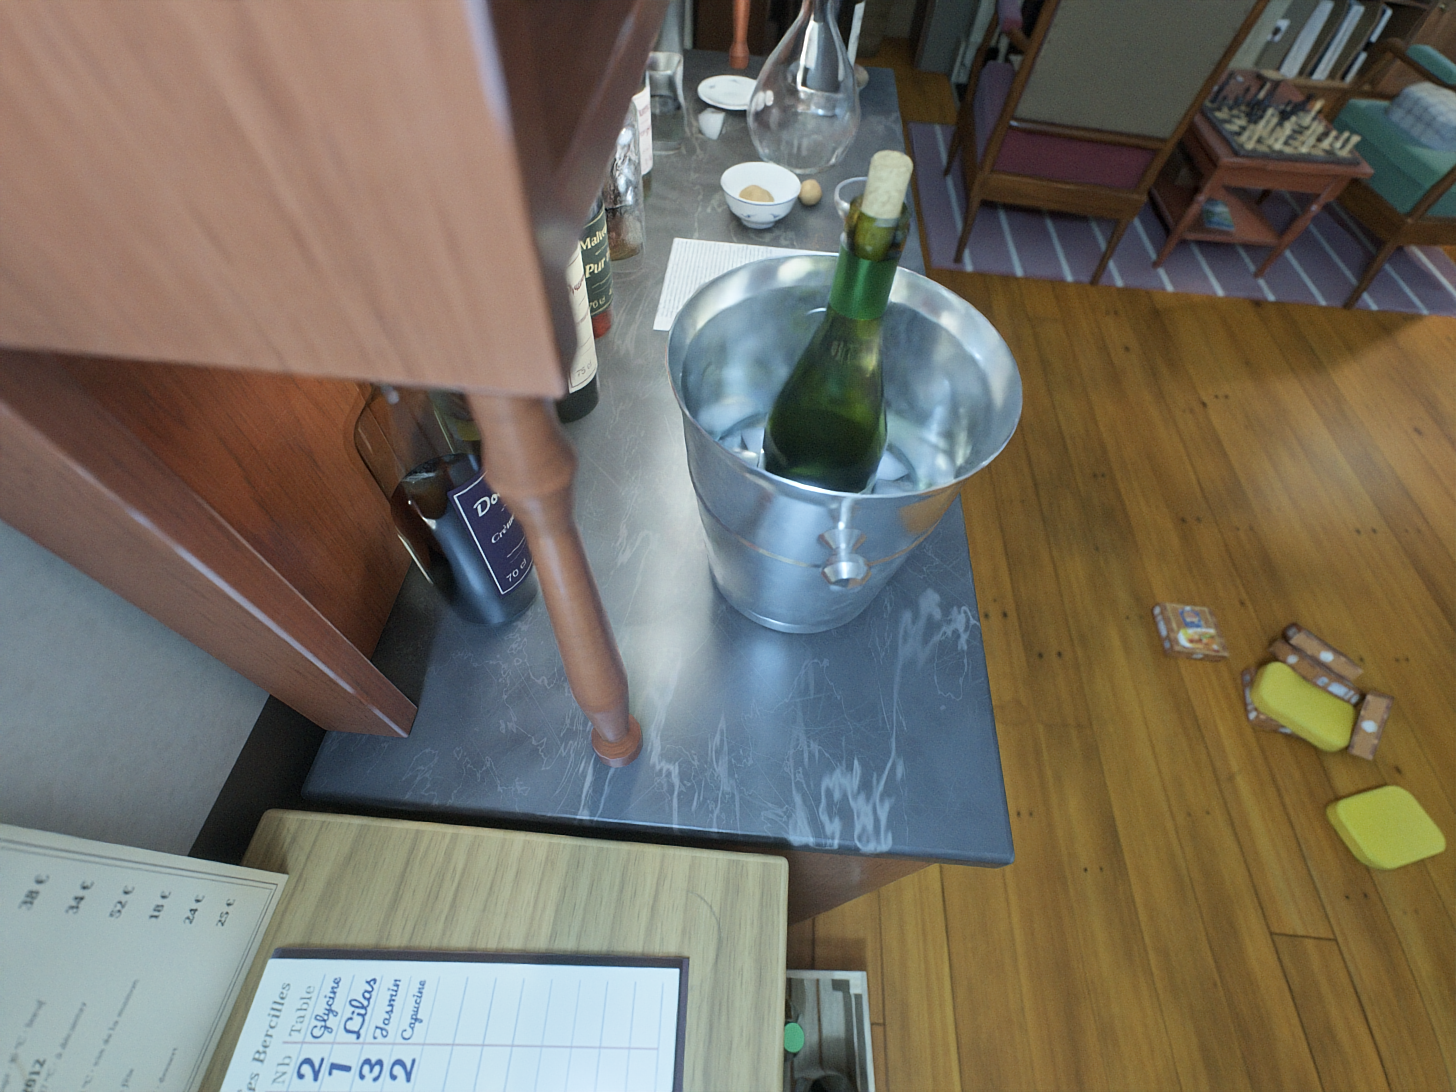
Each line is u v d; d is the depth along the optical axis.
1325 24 3.256
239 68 0.107
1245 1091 1.094
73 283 0.146
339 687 0.366
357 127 0.113
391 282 0.139
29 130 0.118
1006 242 2.512
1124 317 2.294
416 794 0.426
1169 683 1.505
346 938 0.356
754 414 0.510
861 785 0.446
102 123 0.116
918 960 1.170
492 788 0.431
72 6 0.101
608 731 0.391
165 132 0.116
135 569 0.262
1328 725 1.389
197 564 0.256
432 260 0.134
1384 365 2.219
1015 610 1.592
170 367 0.287
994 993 1.149
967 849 0.426
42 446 0.197
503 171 0.117
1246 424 2.016
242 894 0.343
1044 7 1.785
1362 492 1.880
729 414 0.491
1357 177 2.115
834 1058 1.079
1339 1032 1.147
